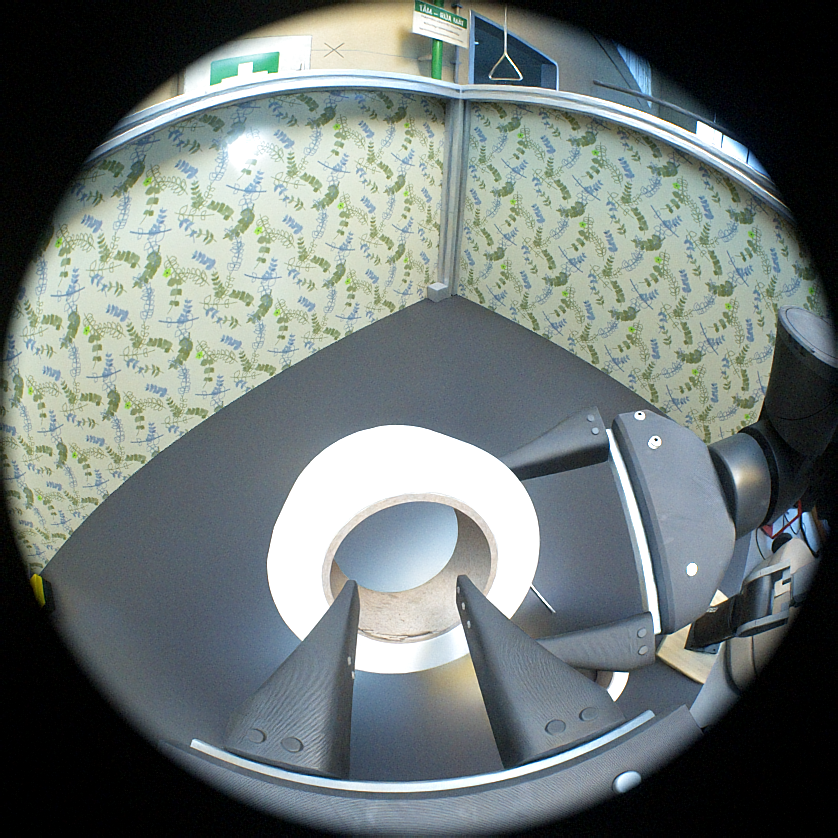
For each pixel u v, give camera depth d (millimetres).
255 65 300
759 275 247
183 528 377
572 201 465
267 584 343
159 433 447
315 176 406
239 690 238
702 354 430
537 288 645
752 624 139
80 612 209
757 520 82
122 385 348
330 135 365
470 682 276
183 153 219
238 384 542
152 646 239
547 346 682
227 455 470
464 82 852
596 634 98
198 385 474
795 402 61
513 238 611
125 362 337
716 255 308
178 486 423
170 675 218
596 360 633
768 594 145
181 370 433
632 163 325
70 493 296
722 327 369
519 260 635
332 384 582
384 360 629
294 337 585
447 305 781
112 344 303
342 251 547
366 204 513
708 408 464
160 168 207
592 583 349
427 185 576
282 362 596
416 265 710
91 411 309
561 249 548
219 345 469
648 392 569
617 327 554
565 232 518
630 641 88
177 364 421
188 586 321
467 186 599
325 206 459
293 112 289
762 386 334
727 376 400
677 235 351
